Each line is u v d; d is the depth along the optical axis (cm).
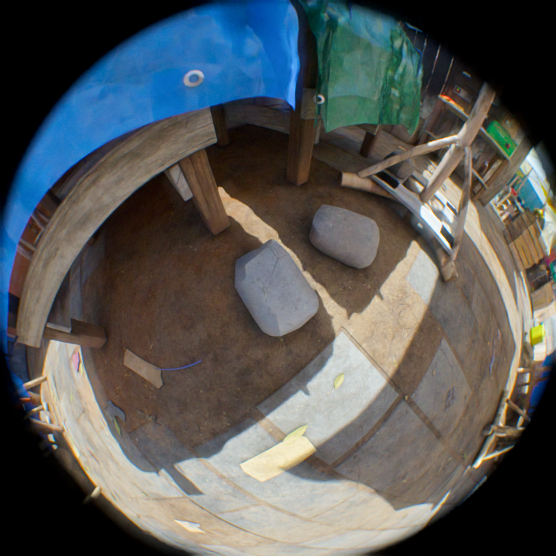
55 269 8.7
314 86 19.5
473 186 79.8
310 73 15.5
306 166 45.8
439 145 22.6
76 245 11.8
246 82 9.8
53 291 9.0
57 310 13.1
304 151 39.3
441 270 39.8
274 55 5.9
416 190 49.1
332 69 10.5
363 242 33.6
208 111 14.7
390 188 42.8
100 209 13.1
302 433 25.8
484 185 51.7
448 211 43.1
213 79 7.2
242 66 7.0
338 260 40.5
